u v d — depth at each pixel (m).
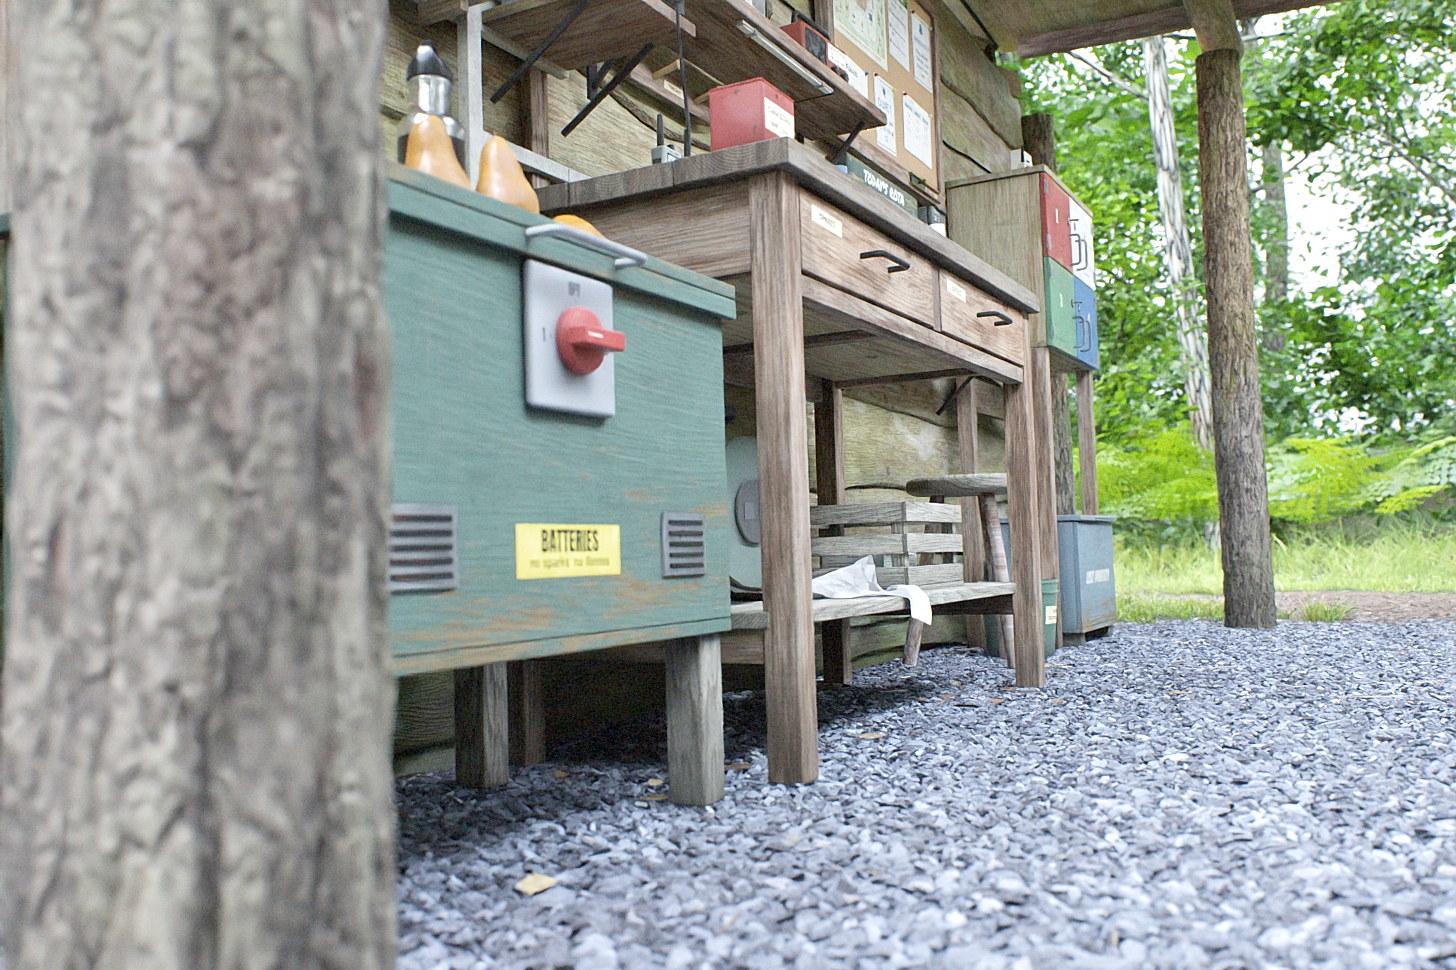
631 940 0.942
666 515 1.378
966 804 1.415
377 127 0.593
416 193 1.037
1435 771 1.521
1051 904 1.002
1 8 1.211
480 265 1.127
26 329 0.514
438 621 1.053
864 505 2.226
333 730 0.525
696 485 1.447
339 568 0.529
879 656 3.240
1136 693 2.395
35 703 0.496
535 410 1.187
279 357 0.514
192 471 0.495
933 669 3.049
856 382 2.784
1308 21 14.276
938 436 3.678
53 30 0.514
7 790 0.508
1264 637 3.691
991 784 1.541
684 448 1.428
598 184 1.723
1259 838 1.217
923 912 0.999
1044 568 3.542
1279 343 27.441
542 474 1.191
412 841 1.327
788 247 1.609
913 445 3.479
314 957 0.513
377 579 0.561
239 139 0.515
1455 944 0.889
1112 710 2.181
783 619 1.582
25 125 0.533
